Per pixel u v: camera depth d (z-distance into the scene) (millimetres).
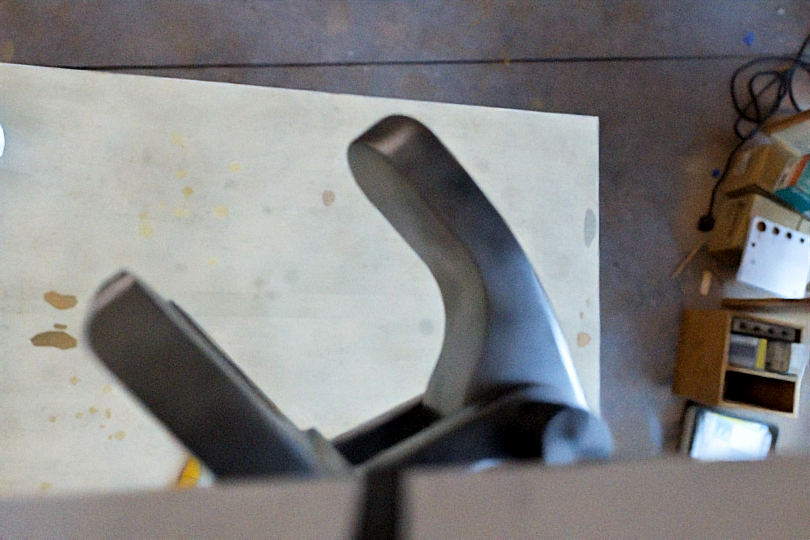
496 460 85
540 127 465
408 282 435
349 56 1316
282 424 78
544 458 76
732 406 1255
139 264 399
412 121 102
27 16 1188
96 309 64
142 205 402
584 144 472
